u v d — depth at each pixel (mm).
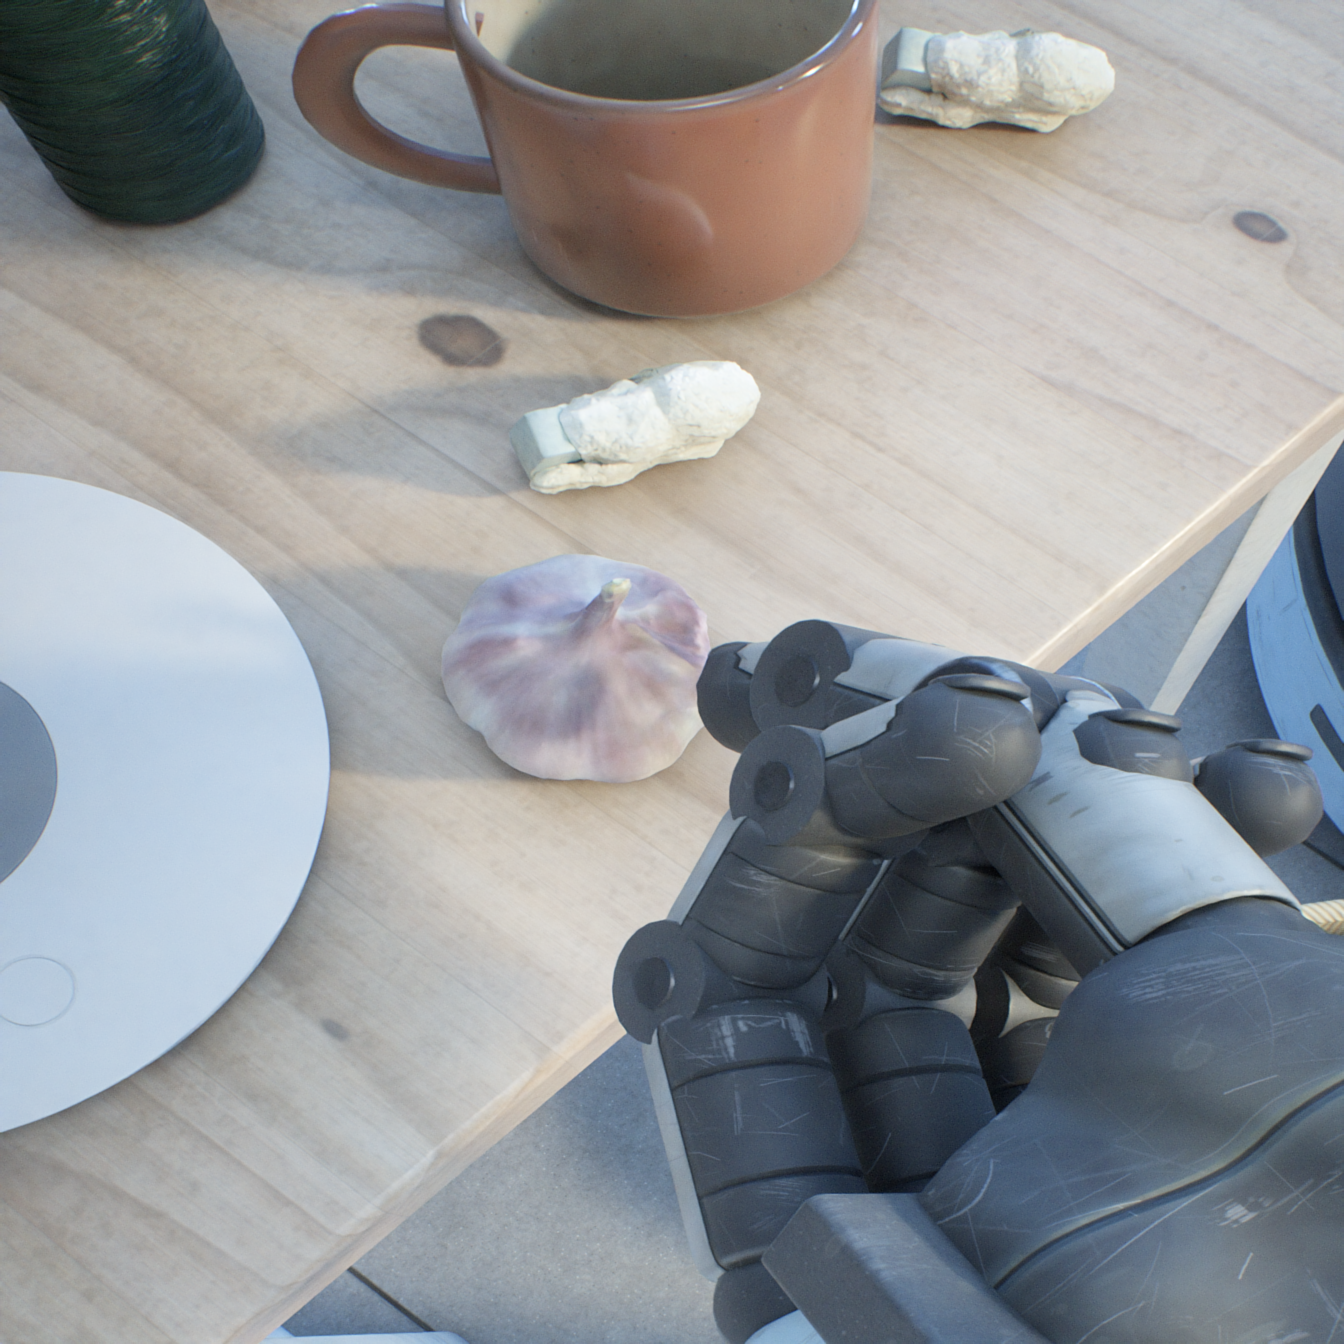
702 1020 284
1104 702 285
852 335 438
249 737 403
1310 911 866
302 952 408
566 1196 1130
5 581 416
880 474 428
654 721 384
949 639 418
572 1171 1133
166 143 422
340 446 437
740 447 432
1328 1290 216
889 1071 299
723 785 412
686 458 423
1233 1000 226
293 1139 398
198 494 436
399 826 414
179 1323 390
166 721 405
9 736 406
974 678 255
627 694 381
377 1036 403
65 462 441
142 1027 388
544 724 380
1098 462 426
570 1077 420
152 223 457
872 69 374
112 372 446
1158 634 744
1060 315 436
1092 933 261
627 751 386
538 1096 411
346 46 376
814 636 318
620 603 361
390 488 434
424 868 411
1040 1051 318
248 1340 401
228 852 396
